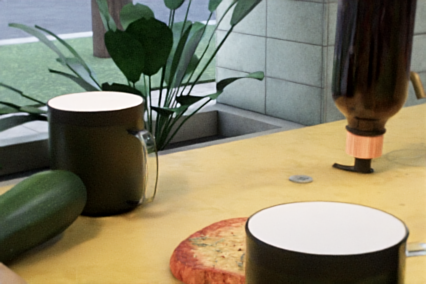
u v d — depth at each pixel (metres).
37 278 0.638
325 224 0.461
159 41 1.959
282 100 2.250
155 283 0.629
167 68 2.260
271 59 2.259
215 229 0.702
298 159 0.946
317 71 2.135
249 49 2.320
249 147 0.995
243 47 2.338
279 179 0.875
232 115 2.331
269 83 2.279
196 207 0.792
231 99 2.411
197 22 2.316
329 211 0.476
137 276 0.642
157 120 2.110
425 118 1.133
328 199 0.813
